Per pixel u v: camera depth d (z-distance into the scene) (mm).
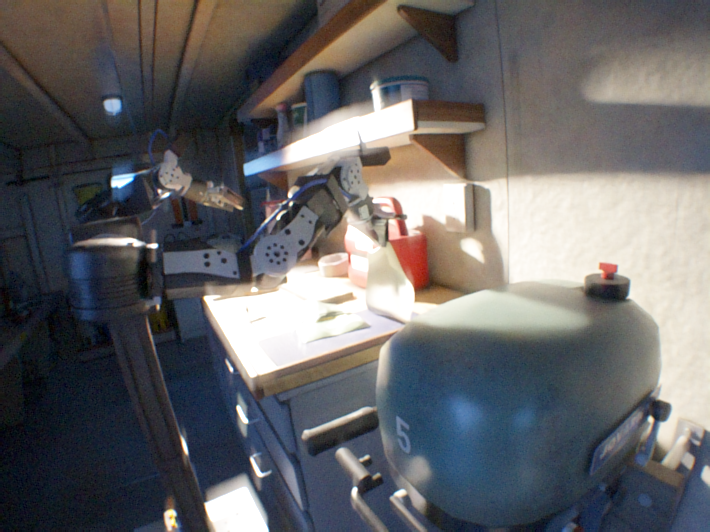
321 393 705
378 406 437
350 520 806
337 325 850
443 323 435
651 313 585
